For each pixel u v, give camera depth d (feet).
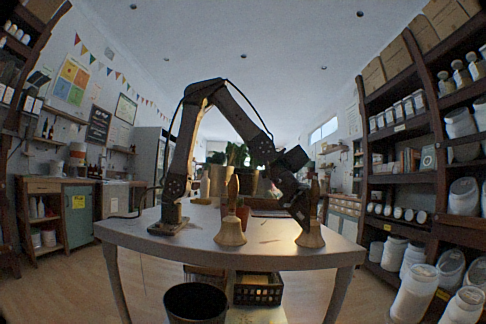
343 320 2.906
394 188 5.860
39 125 3.003
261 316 2.512
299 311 3.578
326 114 14.025
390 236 4.529
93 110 6.092
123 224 1.236
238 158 5.779
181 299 2.159
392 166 4.710
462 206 1.612
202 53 8.474
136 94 9.698
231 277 3.964
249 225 1.841
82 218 4.628
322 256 1.067
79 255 3.948
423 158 3.281
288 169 1.599
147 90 10.948
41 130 3.157
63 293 1.870
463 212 1.585
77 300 2.004
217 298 2.232
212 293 2.292
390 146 5.971
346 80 9.523
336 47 6.801
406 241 3.756
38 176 2.838
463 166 1.773
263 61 9.121
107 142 7.674
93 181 5.313
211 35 7.001
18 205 1.977
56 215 3.378
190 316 2.188
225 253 1.063
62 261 3.038
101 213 5.535
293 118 18.105
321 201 14.275
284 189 1.454
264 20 5.902
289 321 3.198
